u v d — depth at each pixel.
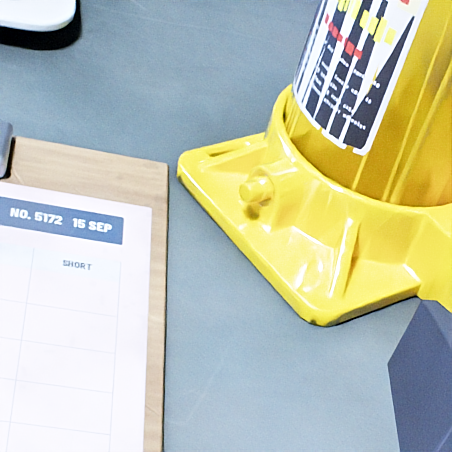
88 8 0.623
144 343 0.463
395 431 0.474
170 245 0.513
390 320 0.519
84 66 0.586
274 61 0.637
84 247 0.491
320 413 0.470
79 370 0.445
